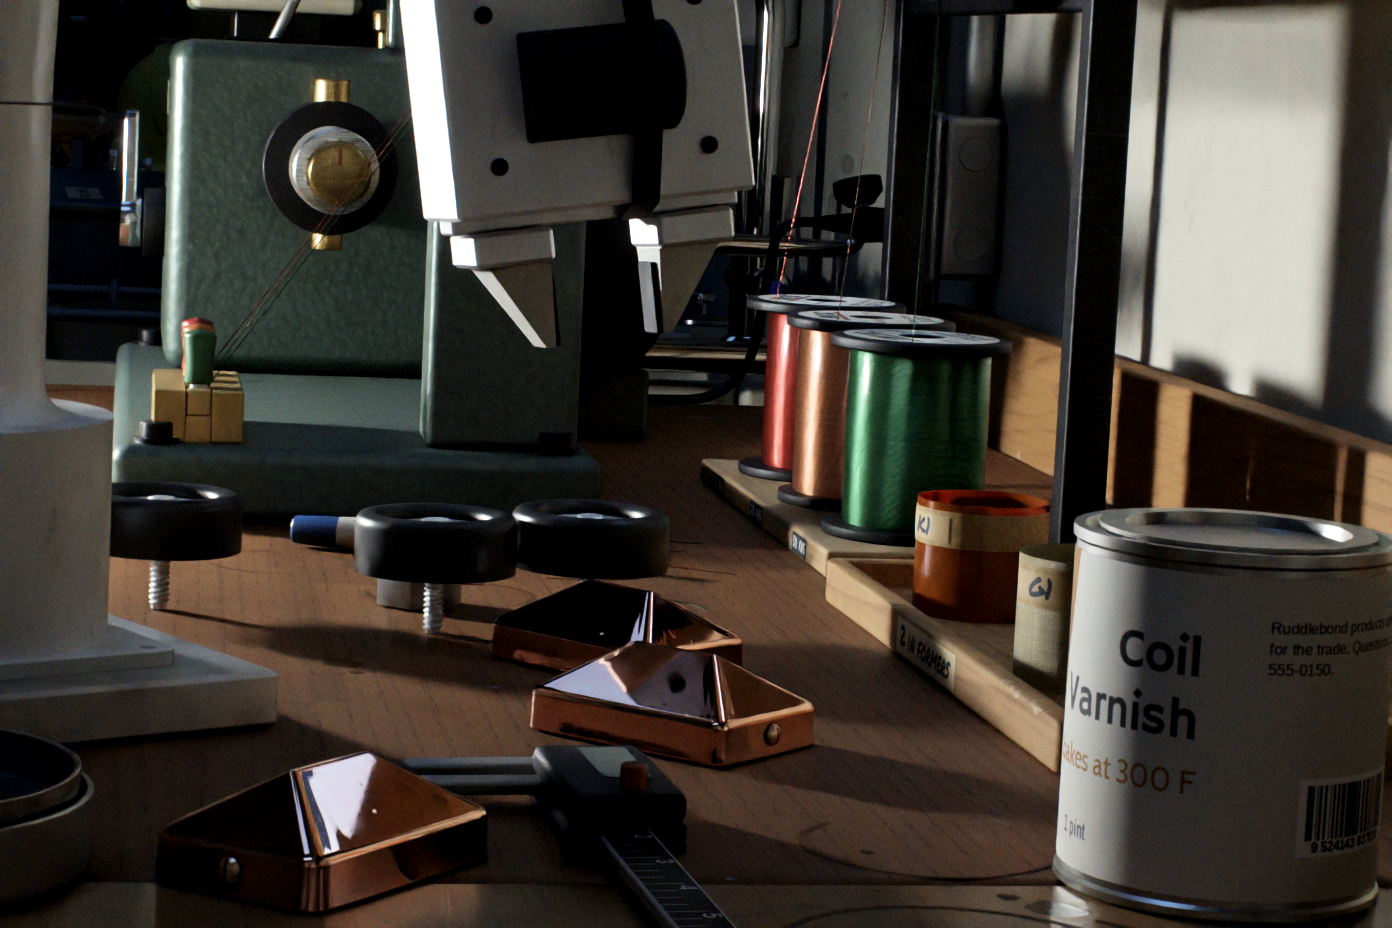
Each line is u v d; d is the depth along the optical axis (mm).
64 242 2732
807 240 2170
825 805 948
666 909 795
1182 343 1661
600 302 1801
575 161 1099
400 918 801
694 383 2204
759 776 982
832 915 824
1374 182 1412
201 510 1191
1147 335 1719
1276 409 1486
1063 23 1891
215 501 1197
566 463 1465
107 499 1020
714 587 1335
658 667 1022
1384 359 1395
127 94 3947
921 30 1673
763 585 1346
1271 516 894
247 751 981
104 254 2739
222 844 812
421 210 1762
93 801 907
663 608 1131
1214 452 1518
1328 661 832
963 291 2099
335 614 1226
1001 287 2008
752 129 2469
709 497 1613
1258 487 1458
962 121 1998
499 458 1460
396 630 1199
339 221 1725
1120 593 842
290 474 1442
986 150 2001
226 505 1200
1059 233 1886
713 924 784
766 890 846
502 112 1090
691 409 2022
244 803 822
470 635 1196
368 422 1558
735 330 2478
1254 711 829
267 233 1749
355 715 1042
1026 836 921
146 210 1797
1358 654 838
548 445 1469
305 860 799
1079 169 1350
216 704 1000
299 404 1622
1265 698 829
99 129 1799
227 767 958
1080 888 858
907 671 1168
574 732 1021
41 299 1010
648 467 1721
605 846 855
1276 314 1527
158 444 1436
